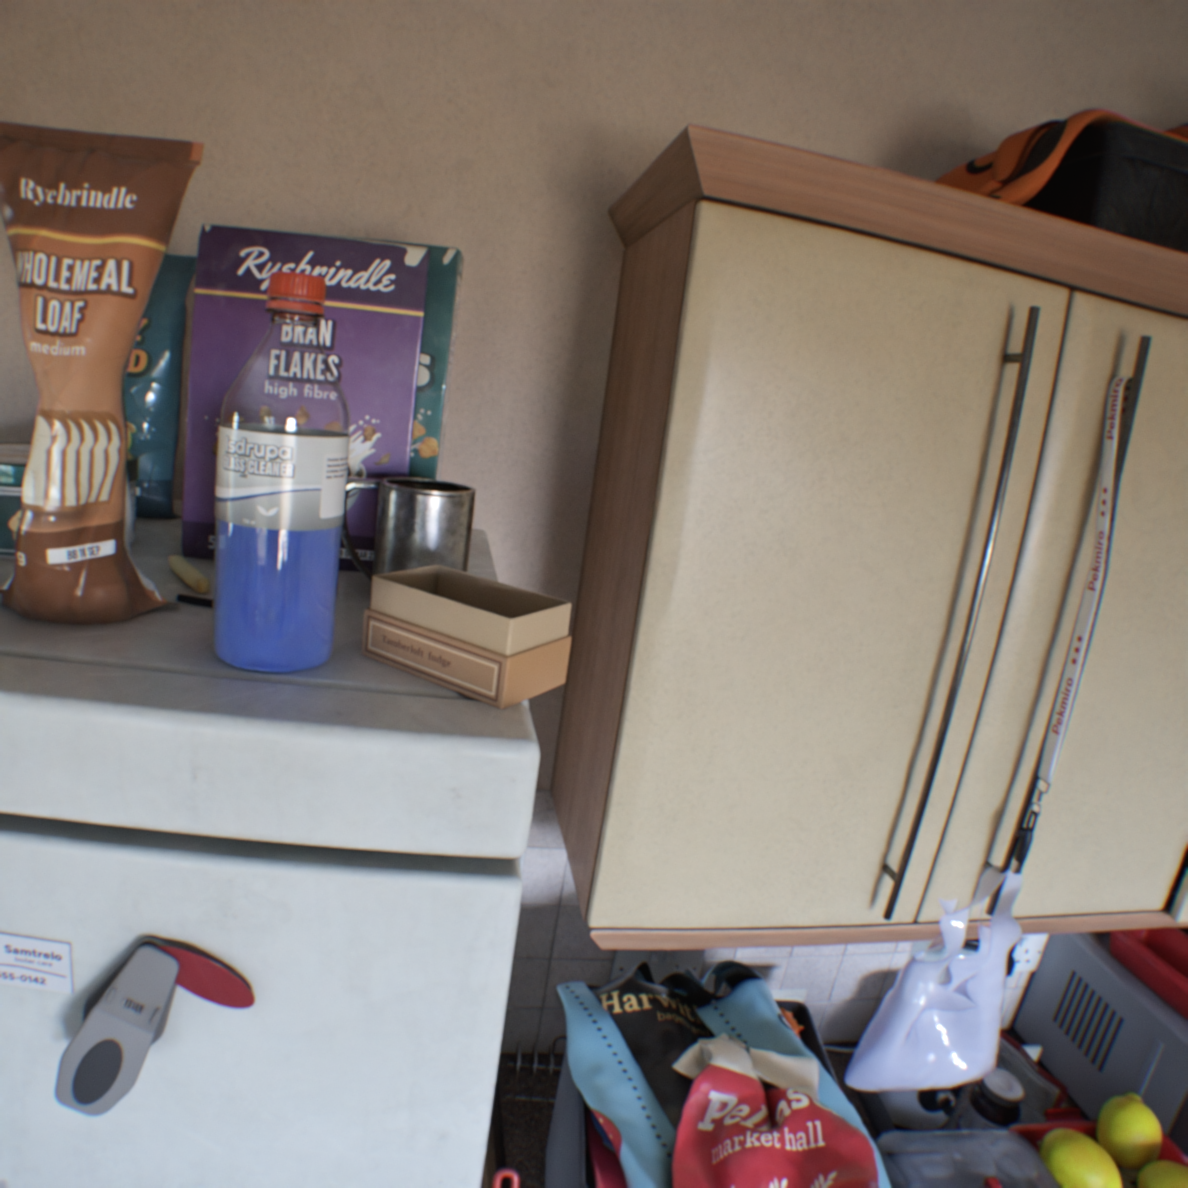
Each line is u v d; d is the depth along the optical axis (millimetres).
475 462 1002
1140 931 1214
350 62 868
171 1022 412
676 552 725
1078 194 729
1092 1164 892
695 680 758
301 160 889
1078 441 747
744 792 795
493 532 1026
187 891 393
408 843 400
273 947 407
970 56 941
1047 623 793
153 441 768
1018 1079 1162
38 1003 400
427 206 920
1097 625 802
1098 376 733
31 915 387
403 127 894
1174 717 849
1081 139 724
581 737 944
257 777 382
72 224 419
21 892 383
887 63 933
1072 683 761
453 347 762
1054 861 876
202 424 635
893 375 708
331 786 388
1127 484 766
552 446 1008
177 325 752
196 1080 424
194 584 567
